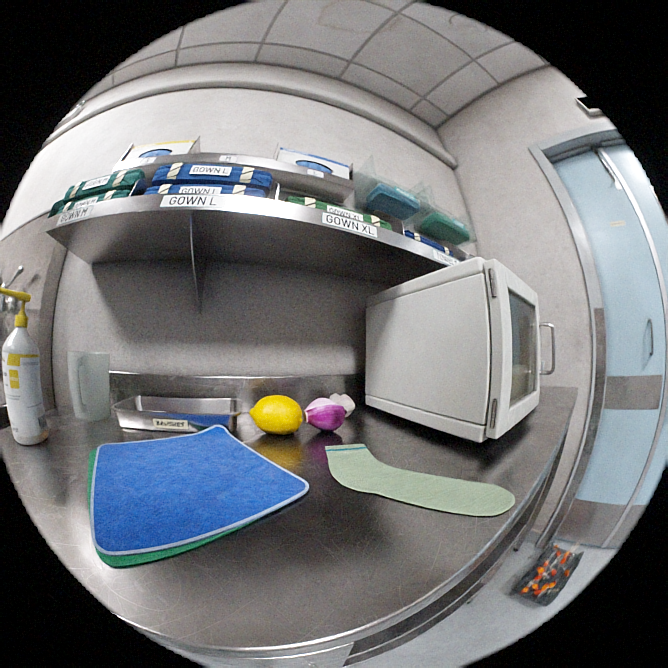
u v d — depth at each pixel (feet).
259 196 0.984
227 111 1.491
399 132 2.715
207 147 1.460
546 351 2.205
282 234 1.230
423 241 1.600
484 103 1.898
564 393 1.472
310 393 1.798
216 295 1.585
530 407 0.992
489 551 0.284
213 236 1.154
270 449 0.967
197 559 0.245
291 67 1.829
